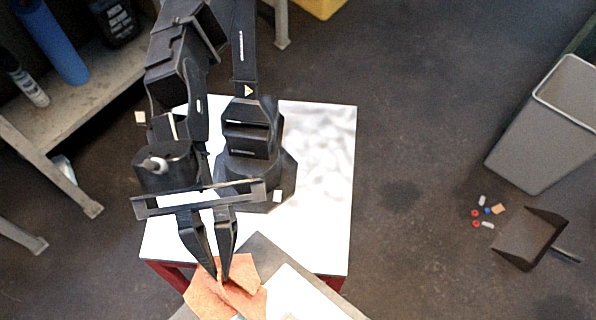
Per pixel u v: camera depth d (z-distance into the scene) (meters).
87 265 1.489
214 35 0.323
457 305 1.442
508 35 1.801
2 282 1.470
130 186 1.586
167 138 0.312
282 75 1.745
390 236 1.521
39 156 1.199
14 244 1.514
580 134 1.240
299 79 1.739
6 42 1.399
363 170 1.605
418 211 1.552
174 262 0.725
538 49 1.777
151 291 1.459
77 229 1.532
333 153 0.776
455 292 1.456
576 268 1.482
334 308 0.503
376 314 1.433
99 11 1.358
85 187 1.585
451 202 1.563
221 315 0.499
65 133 1.407
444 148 1.636
